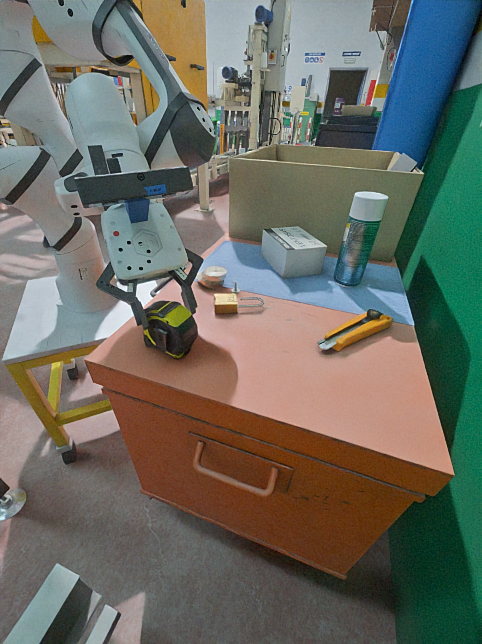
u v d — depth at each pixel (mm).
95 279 745
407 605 591
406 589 608
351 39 8164
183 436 466
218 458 460
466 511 480
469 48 988
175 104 403
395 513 388
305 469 401
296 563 700
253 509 535
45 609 347
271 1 3212
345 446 331
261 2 8350
